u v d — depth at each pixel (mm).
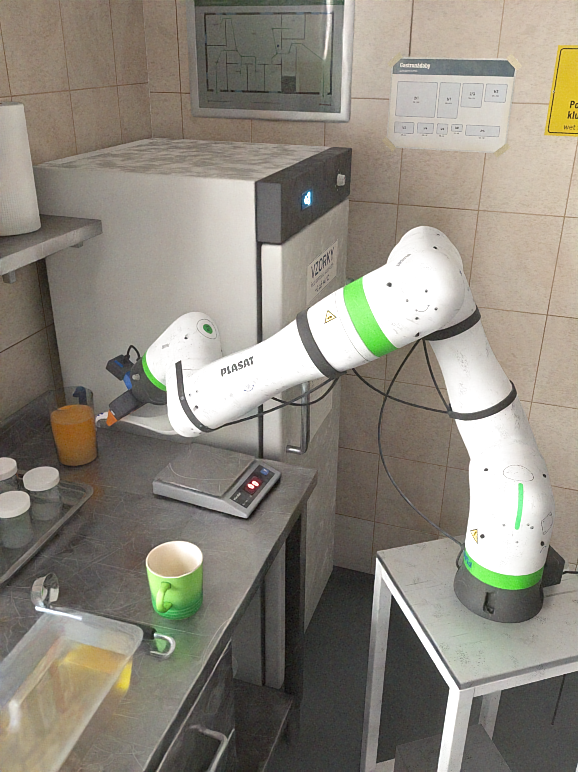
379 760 1904
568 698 2086
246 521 1413
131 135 1995
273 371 1133
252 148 1809
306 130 1943
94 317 1661
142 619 1173
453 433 2172
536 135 1759
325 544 2256
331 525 2298
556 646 1170
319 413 1922
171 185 1456
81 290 1641
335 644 2268
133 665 1087
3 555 1311
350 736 1969
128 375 1401
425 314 1027
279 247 1437
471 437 1313
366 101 1860
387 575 1351
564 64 1676
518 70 1714
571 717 2027
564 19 1640
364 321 1050
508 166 1810
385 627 1446
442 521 2316
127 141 1981
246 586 1245
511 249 1891
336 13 1793
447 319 1045
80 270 1619
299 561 1653
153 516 1426
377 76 1826
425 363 2108
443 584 1302
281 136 1973
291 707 1833
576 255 1843
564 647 1168
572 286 1878
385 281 1041
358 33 1799
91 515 1428
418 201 1921
